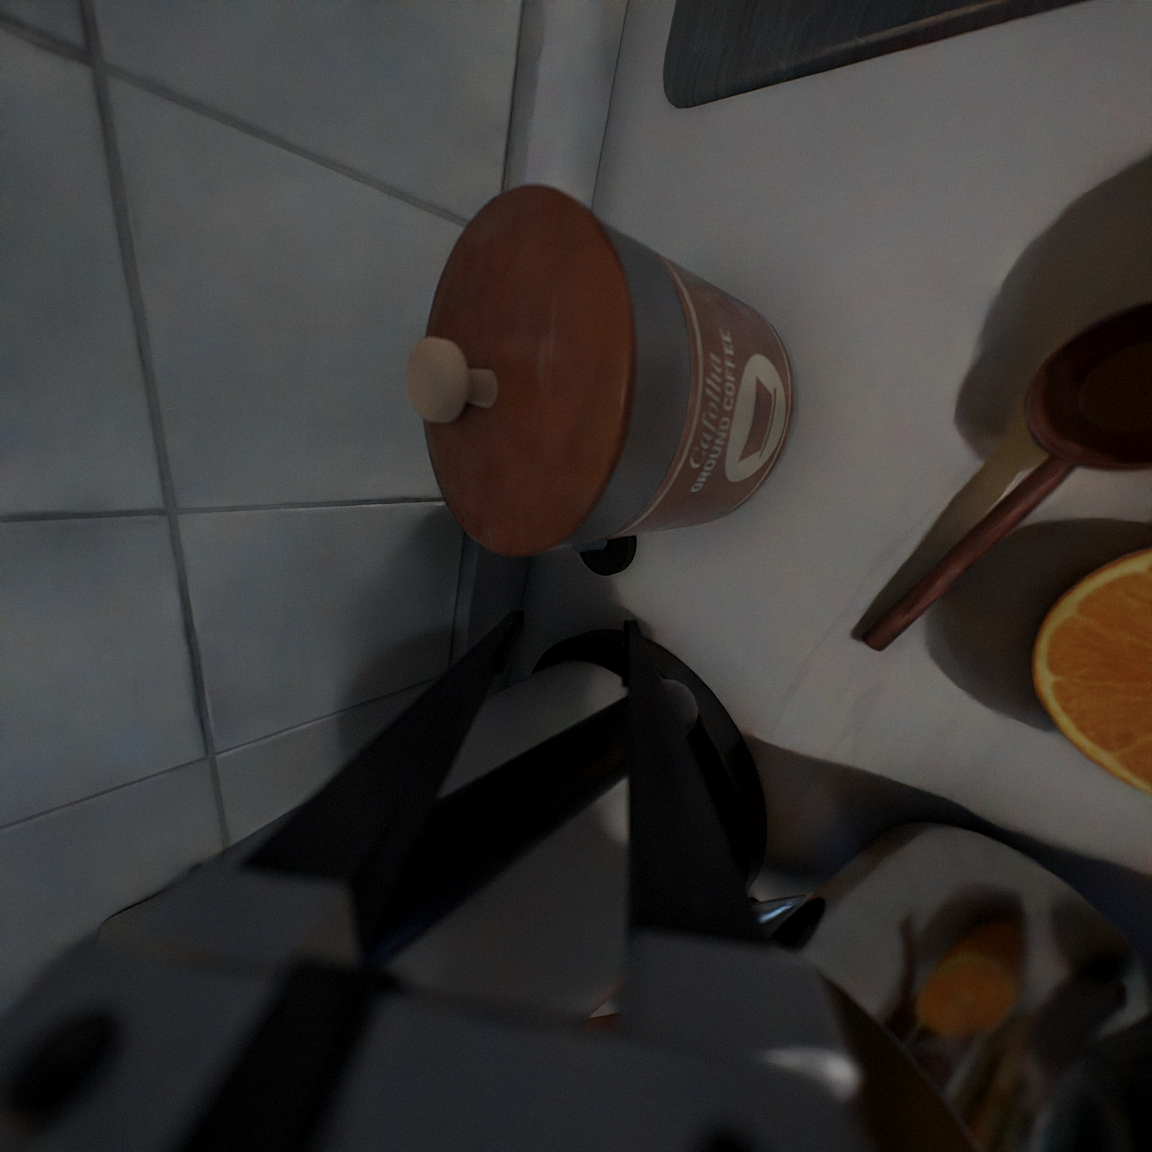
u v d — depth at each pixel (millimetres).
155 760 238
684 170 215
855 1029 159
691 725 166
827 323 180
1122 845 141
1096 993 114
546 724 209
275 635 253
